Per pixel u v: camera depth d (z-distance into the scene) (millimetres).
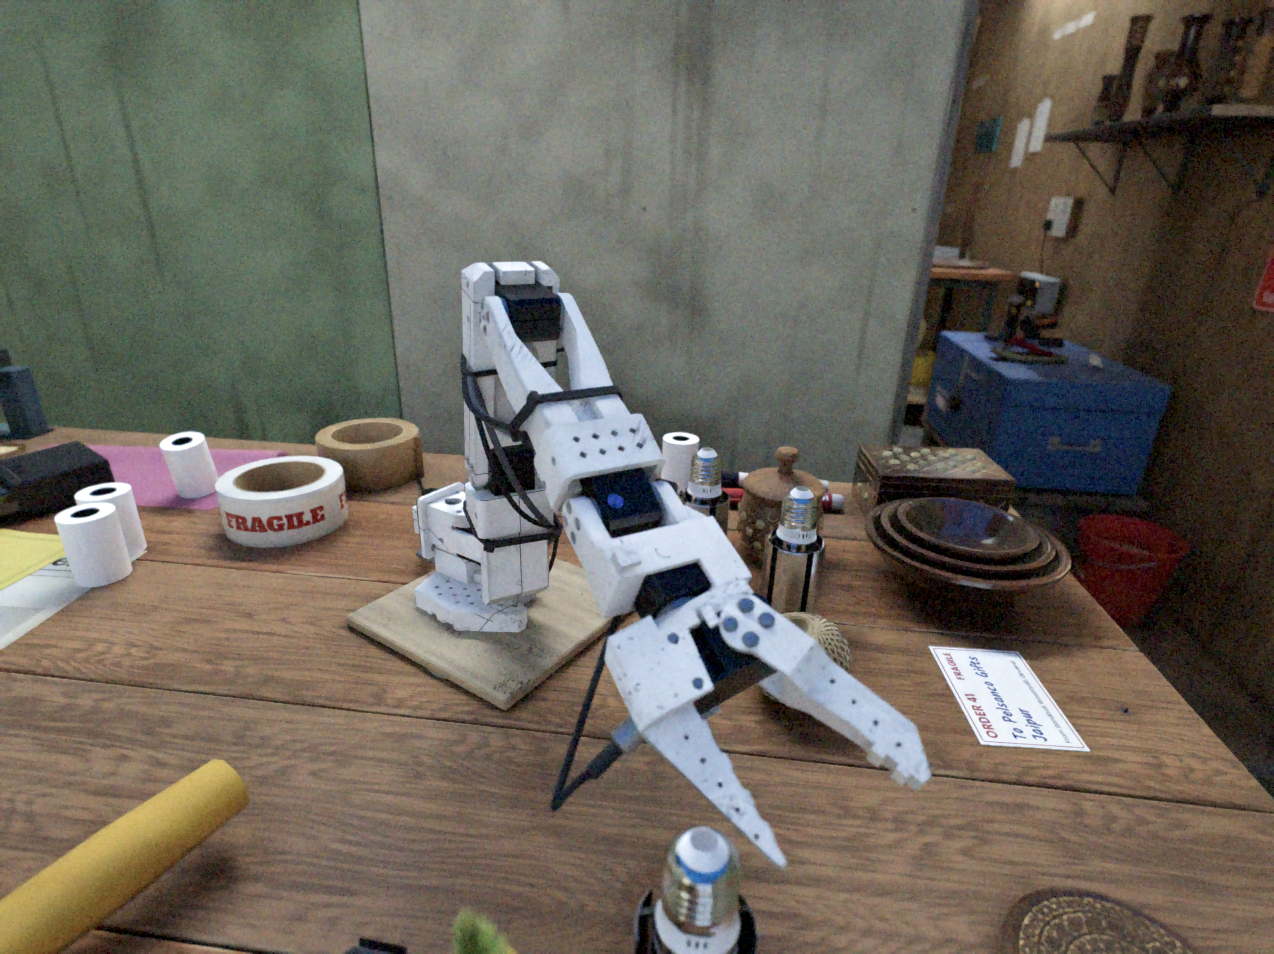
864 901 334
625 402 1358
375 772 398
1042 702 468
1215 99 1857
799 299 1245
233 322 1394
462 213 1260
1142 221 2339
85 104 1268
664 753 261
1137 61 2246
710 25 1104
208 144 1269
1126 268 2412
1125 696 477
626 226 1234
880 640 529
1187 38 1949
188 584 575
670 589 293
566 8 1119
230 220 1317
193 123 1258
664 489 335
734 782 252
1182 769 417
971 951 313
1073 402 2092
